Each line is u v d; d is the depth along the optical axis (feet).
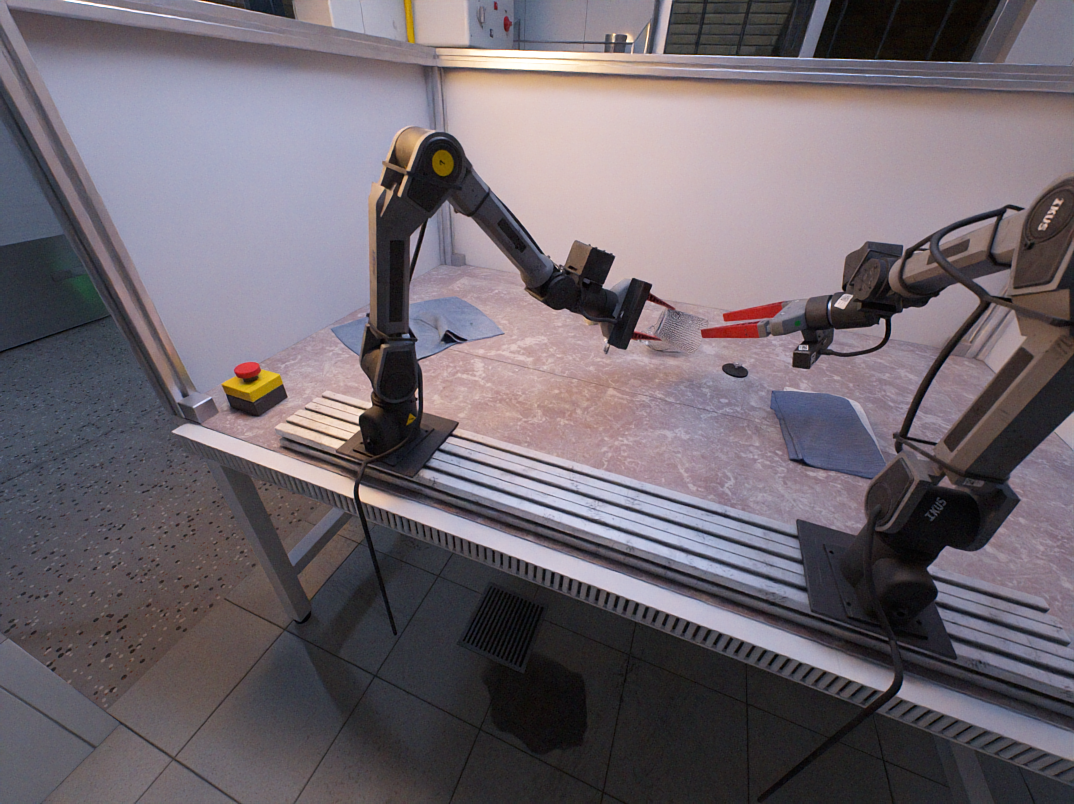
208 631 3.859
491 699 3.526
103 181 2.047
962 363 3.569
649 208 4.030
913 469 1.368
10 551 4.405
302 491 2.279
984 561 1.974
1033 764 1.456
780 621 1.697
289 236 3.052
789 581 1.699
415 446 2.196
